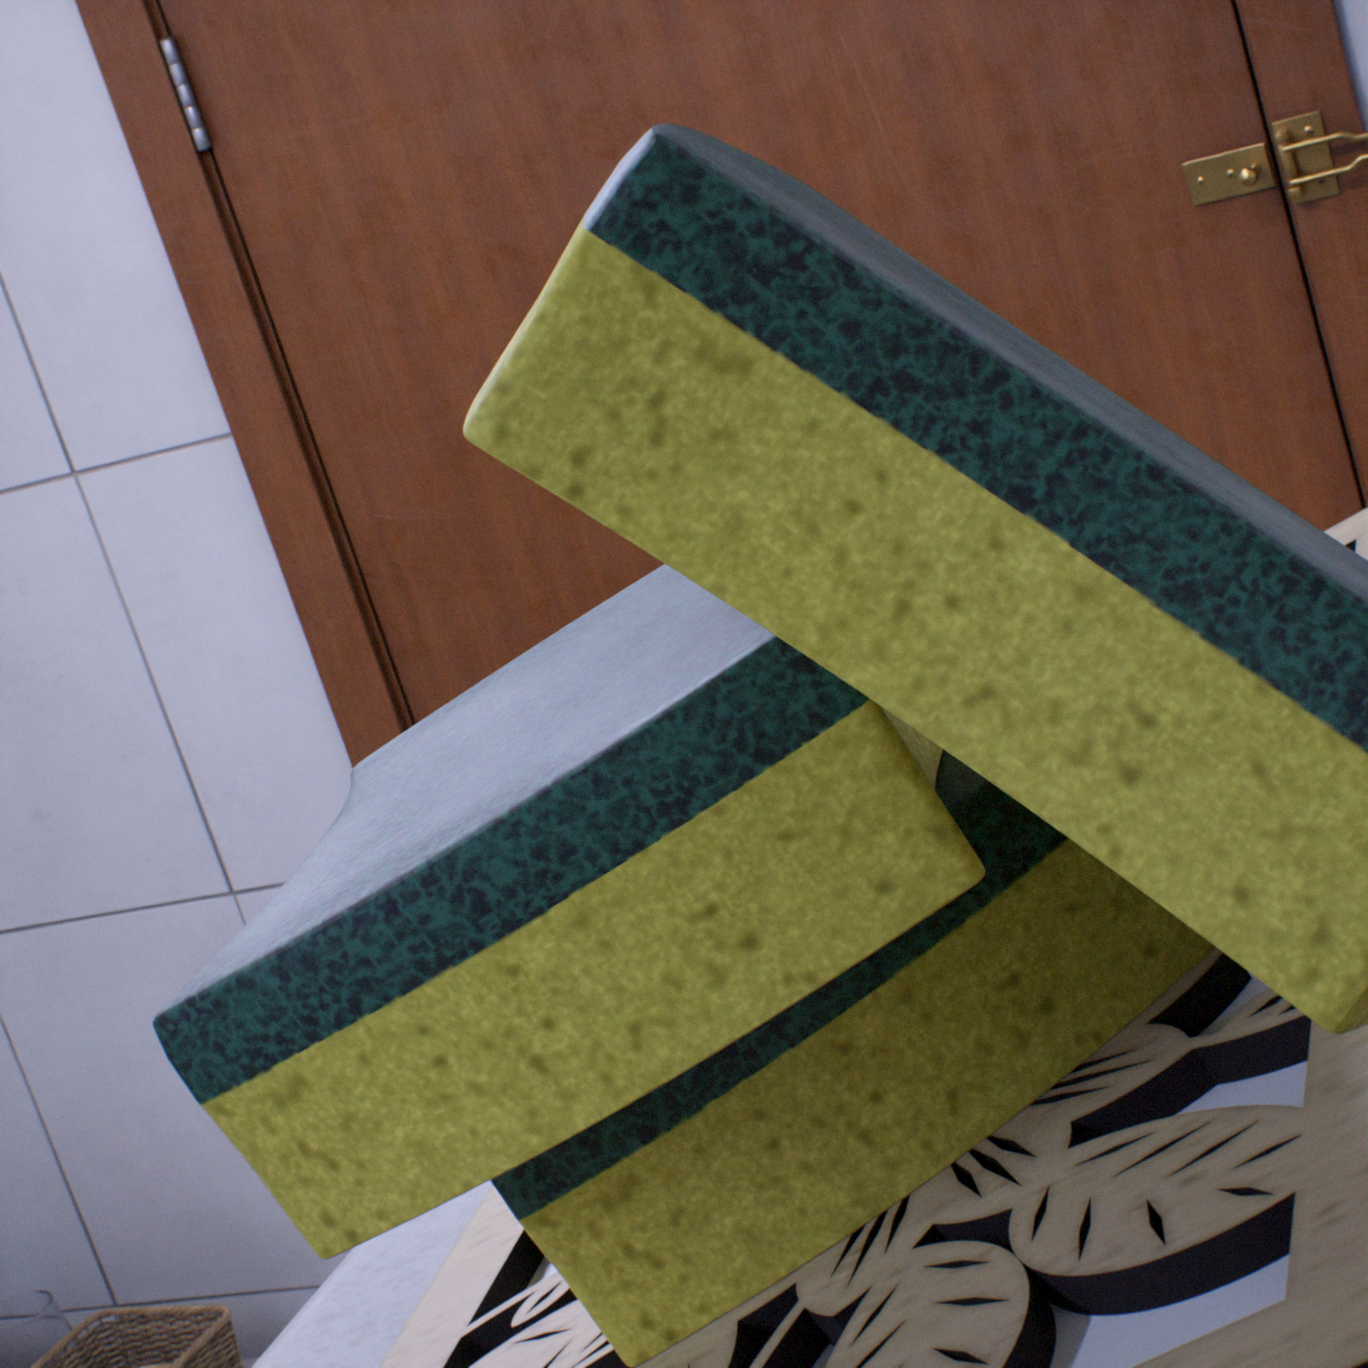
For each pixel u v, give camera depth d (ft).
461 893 0.790
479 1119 0.810
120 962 8.764
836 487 0.713
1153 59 6.721
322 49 7.450
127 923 8.701
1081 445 0.704
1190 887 0.701
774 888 0.787
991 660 0.713
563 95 7.264
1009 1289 0.773
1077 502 0.704
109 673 8.391
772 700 0.778
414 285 7.600
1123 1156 0.807
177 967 8.694
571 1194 0.872
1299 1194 0.719
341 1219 0.836
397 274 7.606
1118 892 0.898
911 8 6.877
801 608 0.719
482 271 7.517
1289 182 6.617
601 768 0.781
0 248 8.005
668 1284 0.879
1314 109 6.592
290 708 8.214
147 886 8.621
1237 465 6.997
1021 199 6.949
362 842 0.887
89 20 7.607
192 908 8.594
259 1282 9.026
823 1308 0.839
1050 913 0.888
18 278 8.019
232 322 7.782
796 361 0.706
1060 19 6.763
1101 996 0.893
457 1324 1.029
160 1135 8.954
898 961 0.872
